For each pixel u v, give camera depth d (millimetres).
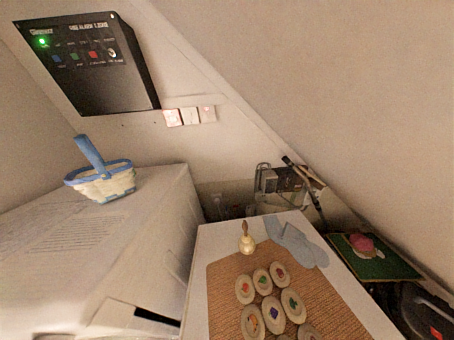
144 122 584
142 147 654
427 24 56
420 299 576
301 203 897
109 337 244
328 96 141
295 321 278
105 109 475
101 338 238
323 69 117
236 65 276
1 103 402
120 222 297
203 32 262
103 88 438
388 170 172
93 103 462
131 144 641
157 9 378
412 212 223
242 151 696
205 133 628
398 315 571
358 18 71
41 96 491
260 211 1012
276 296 328
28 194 438
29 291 186
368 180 253
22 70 451
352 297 316
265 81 232
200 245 476
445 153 96
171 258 388
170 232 406
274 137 631
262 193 803
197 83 509
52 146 508
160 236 351
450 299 719
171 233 412
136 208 339
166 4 291
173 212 440
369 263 766
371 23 69
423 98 79
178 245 451
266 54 163
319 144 295
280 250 431
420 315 556
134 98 459
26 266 221
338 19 78
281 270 364
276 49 141
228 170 766
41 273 208
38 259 231
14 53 434
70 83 425
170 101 527
